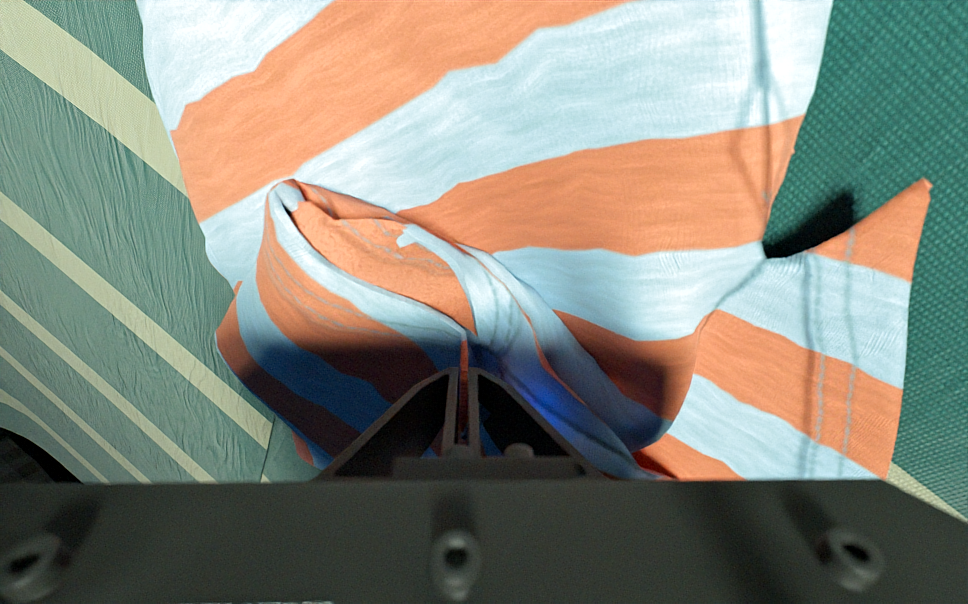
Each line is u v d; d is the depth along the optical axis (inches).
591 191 3.67
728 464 4.97
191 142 4.40
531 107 3.55
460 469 2.05
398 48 3.59
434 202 4.55
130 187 8.53
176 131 4.40
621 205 3.55
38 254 12.59
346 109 4.05
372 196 4.67
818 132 3.44
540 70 3.35
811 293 3.61
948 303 3.54
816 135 3.45
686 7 2.74
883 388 3.86
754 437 4.67
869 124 3.28
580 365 4.65
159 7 3.62
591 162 3.54
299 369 4.94
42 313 15.03
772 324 3.98
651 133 3.17
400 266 4.06
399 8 3.38
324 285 3.91
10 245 13.37
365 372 5.12
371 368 5.08
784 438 4.53
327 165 4.47
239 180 4.58
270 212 3.64
